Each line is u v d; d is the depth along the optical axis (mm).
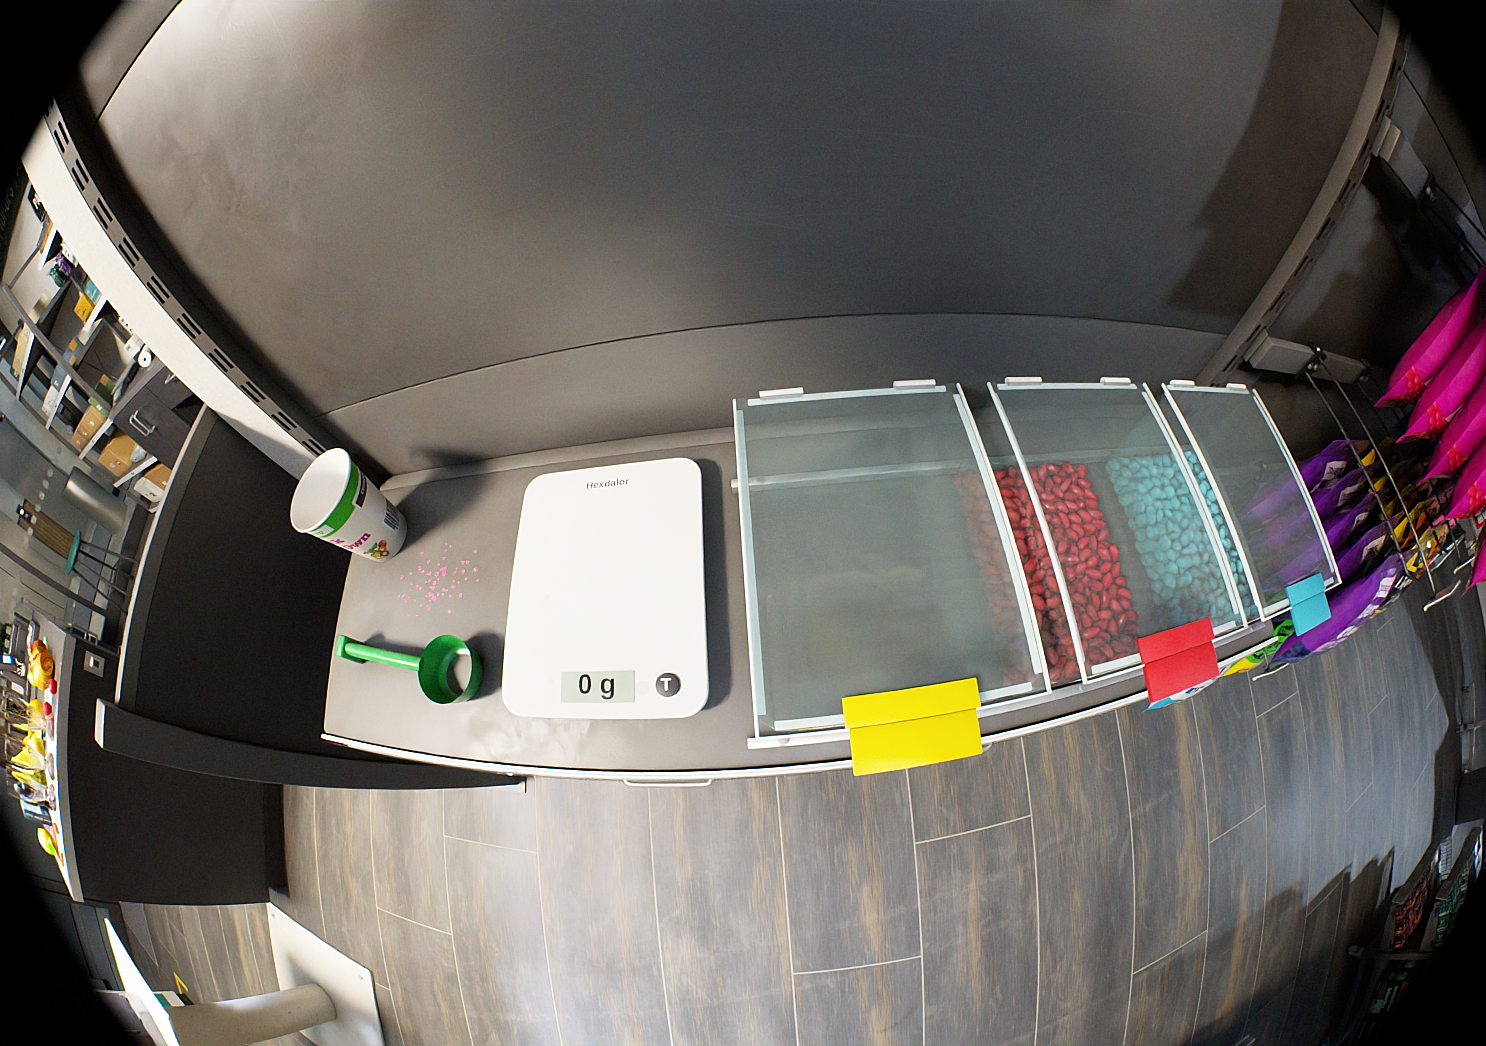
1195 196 206
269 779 353
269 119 116
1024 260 287
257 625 412
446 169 197
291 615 480
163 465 1283
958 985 702
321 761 459
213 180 123
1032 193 237
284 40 79
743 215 260
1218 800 782
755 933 822
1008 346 369
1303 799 674
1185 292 290
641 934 826
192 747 248
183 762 226
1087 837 831
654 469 414
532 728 334
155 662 232
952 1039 621
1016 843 859
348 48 107
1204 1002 448
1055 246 273
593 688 330
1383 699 687
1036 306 326
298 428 340
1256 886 599
